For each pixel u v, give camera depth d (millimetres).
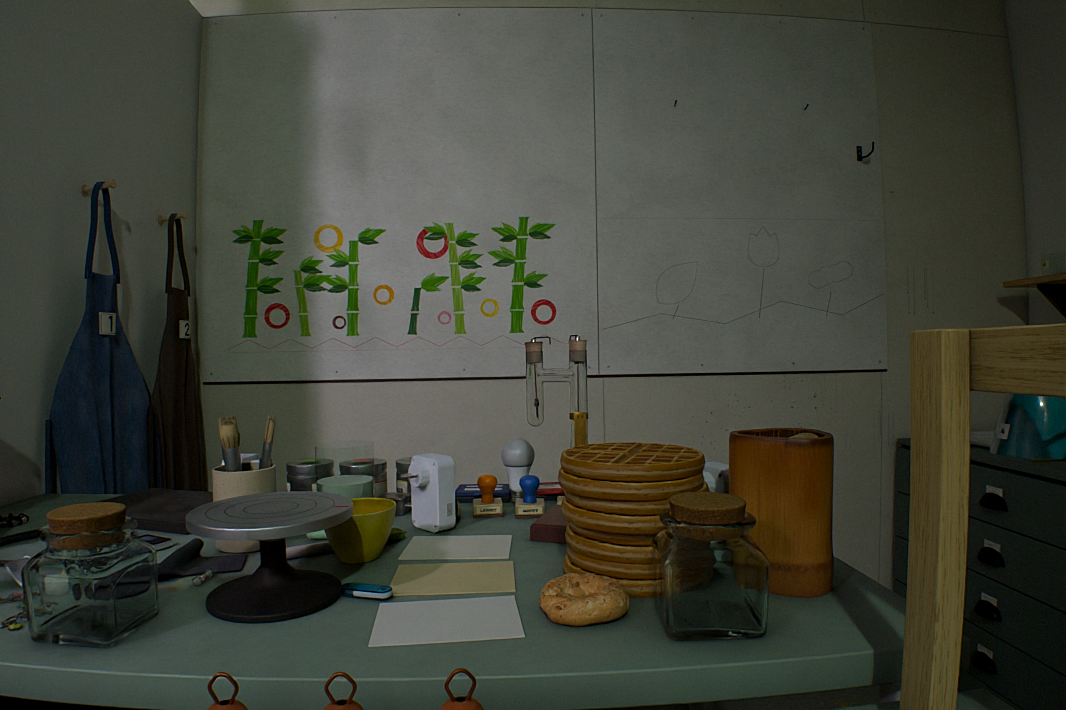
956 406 437
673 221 2060
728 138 2067
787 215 2078
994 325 2123
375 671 536
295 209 2004
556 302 2044
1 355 1147
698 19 2060
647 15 2052
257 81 1995
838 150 2085
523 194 2037
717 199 2067
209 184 1990
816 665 541
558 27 2039
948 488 437
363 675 528
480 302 2033
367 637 604
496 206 2033
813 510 678
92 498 1195
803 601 668
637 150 2053
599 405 2060
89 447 1352
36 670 509
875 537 2106
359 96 2011
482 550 873
